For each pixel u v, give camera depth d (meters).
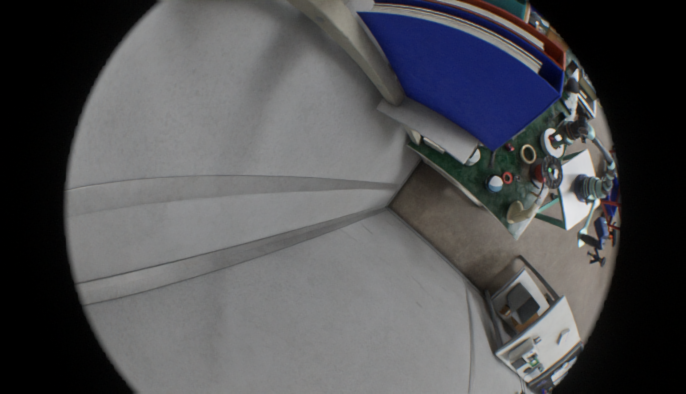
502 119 0.174
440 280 1.054
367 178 0.862
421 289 0.845
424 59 0.184
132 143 0.101
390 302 0.651
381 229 1.229
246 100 0.222
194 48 0.094
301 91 0.286
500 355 0.494
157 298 0.202
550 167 0.359
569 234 0.636
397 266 0.923
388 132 0.678
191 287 0.294
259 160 0.335
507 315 0.929
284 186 0.451
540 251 0.893
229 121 0.226
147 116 0.103
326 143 0.460
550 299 0.660
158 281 0.230
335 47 0.246
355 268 0.731
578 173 0.284
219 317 0.288
